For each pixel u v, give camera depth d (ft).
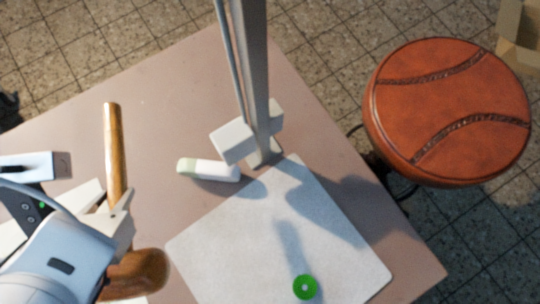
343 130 5.638
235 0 0.829
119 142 1.550
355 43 6.125
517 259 5.040
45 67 5.989
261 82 1.247
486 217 5.220
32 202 0.928
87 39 6.155
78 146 2.354
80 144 2.358
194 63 2.544
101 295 1.287
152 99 2.458
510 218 5.215
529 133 2.674
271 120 1.710
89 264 0.906
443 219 5.212
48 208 0.990
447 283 4.944
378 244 2.161
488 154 2.606
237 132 1.720
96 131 2.386
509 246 5.095
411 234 2.179
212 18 6.284
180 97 2.462
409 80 2.783
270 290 2.071
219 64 2.541
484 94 2.746
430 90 2.753
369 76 5.930
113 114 1.588
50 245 0.871
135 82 2.498
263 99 1.393
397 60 2.854
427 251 2.148
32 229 0.978
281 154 2.336
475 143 2.628
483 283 4.944
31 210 0.942
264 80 1.247
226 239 2.159
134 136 2.375
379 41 6.137
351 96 5.819
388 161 2.770
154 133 2.381
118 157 1.516
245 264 2.115
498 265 5.016
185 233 2.170
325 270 2.104
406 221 2.203
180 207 2.231
